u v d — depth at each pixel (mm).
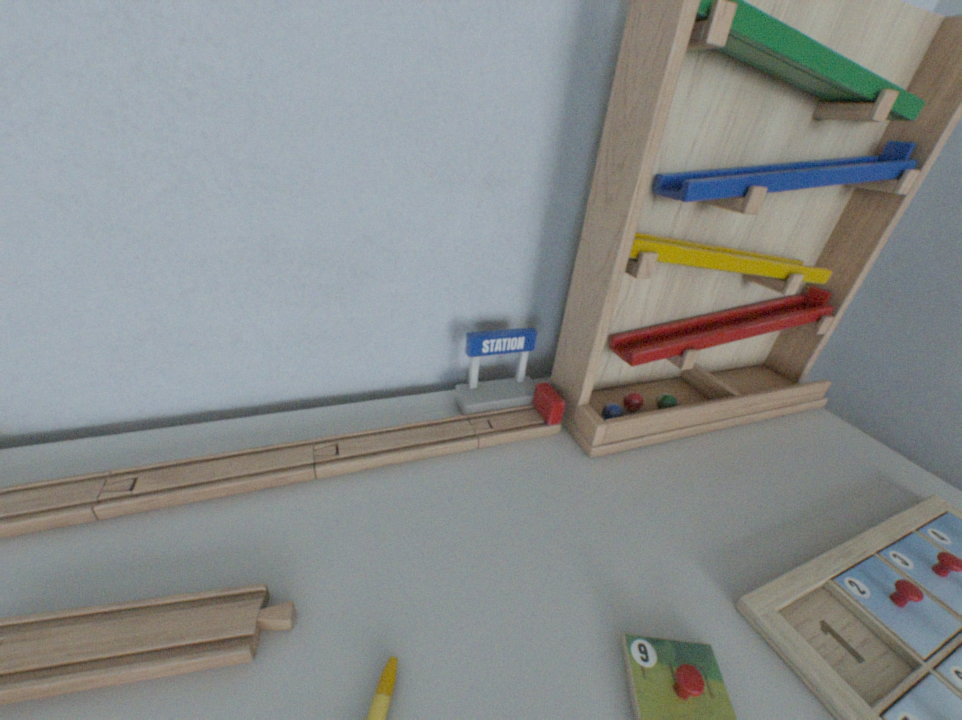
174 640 226
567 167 420
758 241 449
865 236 457
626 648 250
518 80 363
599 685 239
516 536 318
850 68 321
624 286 414
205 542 289
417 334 459
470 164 385
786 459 431
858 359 585
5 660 211
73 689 211
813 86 347
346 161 348
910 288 525
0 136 271
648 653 249
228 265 357
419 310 444
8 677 208
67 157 287
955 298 489
